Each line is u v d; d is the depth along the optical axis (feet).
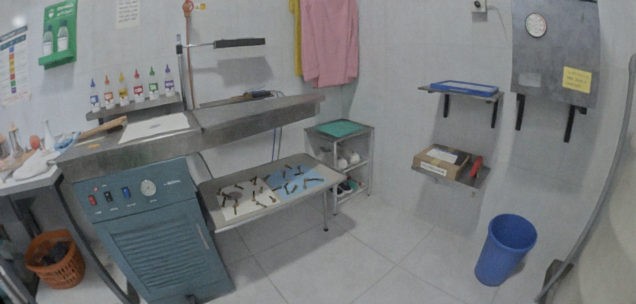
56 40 1.818
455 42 3.618
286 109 3.216
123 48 2.851
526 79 2.033
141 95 2.939
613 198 1.062
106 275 1.553
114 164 1.720
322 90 5.878
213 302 2.691
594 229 1.587
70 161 1.299
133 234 1.889
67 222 1.245
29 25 1.243
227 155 4.574
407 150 4.940
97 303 1.338
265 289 3.150
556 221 2.308
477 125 3.573
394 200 5.465
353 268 3.656
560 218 2.247
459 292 2.692
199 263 2.533
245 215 2.938
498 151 3.289
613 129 1.451
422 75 4.322
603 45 1.438
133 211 1.888
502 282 2.474
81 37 2.215
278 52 4.904
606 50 1.408
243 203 3.209
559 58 1.624
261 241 4.364
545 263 2.346
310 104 3.554
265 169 4.214
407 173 5.031
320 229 4.793
